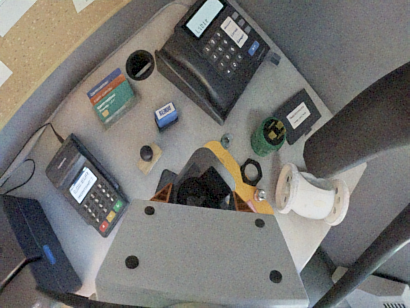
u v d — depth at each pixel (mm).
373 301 768
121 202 446
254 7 579
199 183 222
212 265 104
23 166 479
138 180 495
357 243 834
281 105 549
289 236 499
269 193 511
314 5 432
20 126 469
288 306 88
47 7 330
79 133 502
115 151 502
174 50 461
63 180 424
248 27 524
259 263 107
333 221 453
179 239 117
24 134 497
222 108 490
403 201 510
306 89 563
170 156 509
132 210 133
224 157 513
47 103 502
